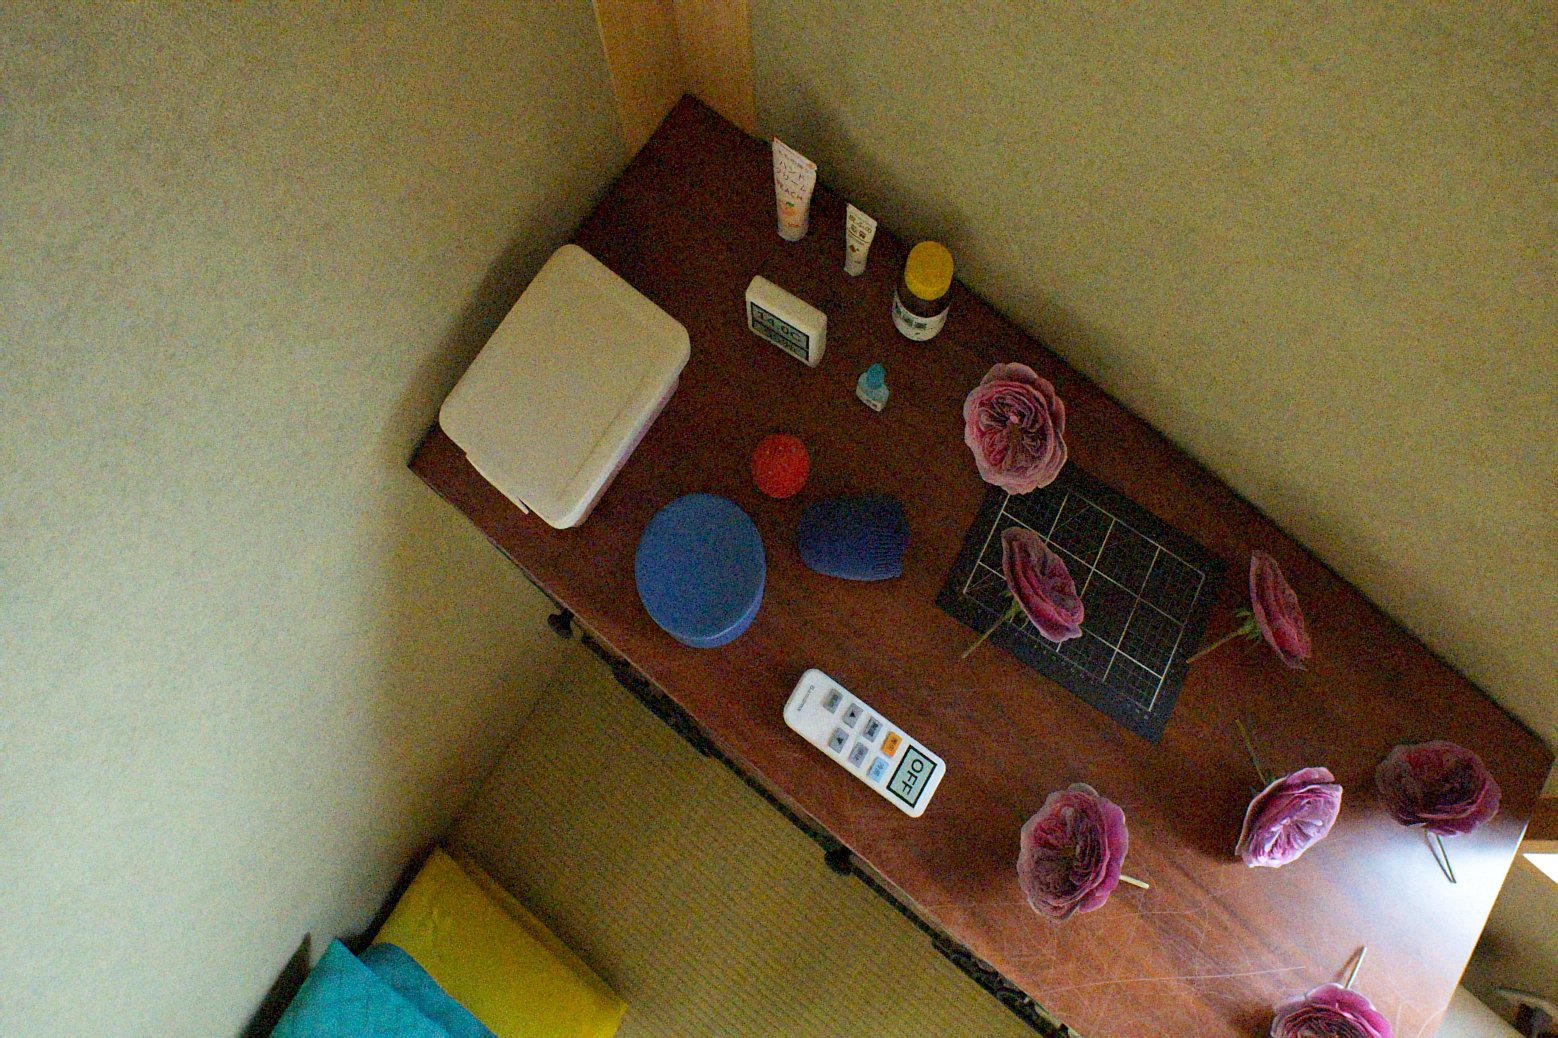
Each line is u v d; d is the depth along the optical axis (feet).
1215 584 3.190
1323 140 2.009
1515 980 4.854
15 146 1.613
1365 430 2.603
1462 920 2.921
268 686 3.345
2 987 2.791
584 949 5.934
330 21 2.102
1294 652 2.965
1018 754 3.096
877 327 3.434
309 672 3.553
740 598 3.005
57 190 1.730
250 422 2.580
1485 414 2.244
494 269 3.258
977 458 3.279
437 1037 4.572
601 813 6.119
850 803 3.079
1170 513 3.257
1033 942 2.965
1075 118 2.490
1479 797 2.761
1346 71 1.845
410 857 5.677
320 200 2.382
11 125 1.587
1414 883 2.954
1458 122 1.752
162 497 2.417
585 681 6.308
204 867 3.567
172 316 2.149
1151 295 2.829
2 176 1.619
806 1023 5.802
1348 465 2.767
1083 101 2.424
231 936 4.073
